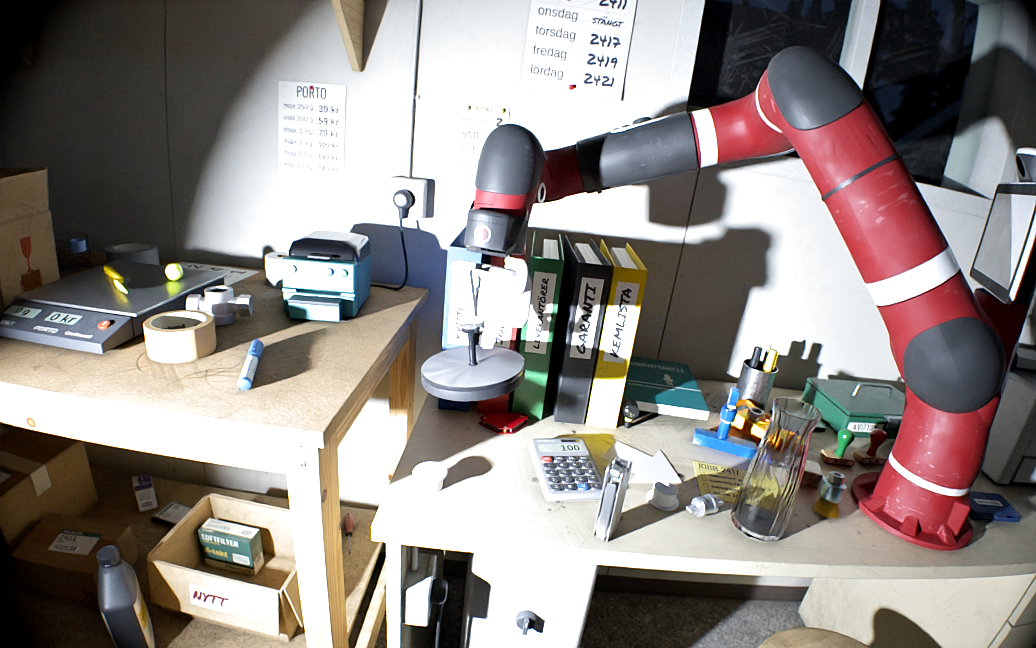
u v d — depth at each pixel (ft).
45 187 2.737
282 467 2.151
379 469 4.586
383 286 3.789
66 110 3.471
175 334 2.274
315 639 2.533
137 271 3.042
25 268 2.666
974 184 3.867
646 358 4.082
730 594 5.118
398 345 3.427
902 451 2.607
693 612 4.946
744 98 2.458
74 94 3.430
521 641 3.101
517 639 3.094
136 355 2.333
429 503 2.397
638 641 4.571
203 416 1.953
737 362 4.181
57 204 3.734
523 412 3.227
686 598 5.111
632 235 3.820
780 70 1.981
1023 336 4.073
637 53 3.376
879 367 4.189
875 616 3.925
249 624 3.117
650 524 2.444
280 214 3.781
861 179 1.866
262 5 3.259
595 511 2.488
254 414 2.020
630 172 2.647
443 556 4.753
